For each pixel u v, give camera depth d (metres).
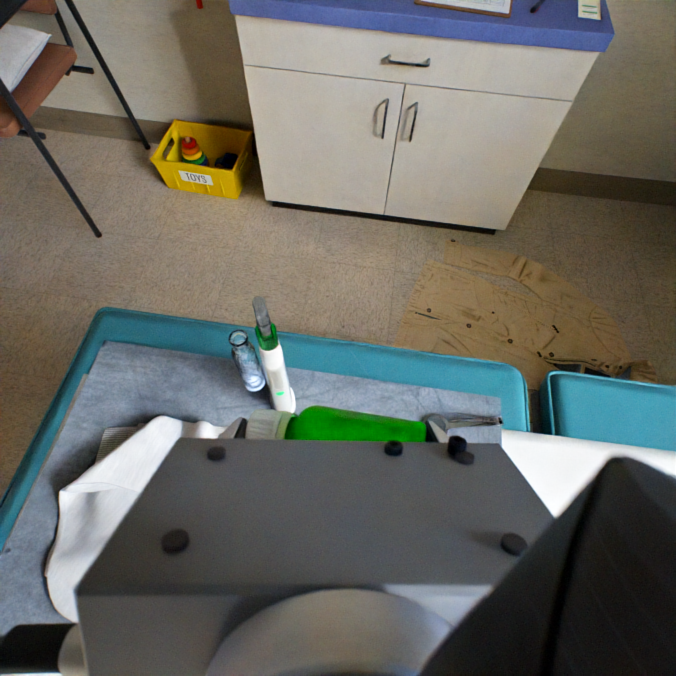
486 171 1.341
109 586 0.085
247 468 0.126
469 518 0.108
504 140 1.241
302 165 1.426
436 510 0.110
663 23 1.258
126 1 1.414
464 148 1.283
